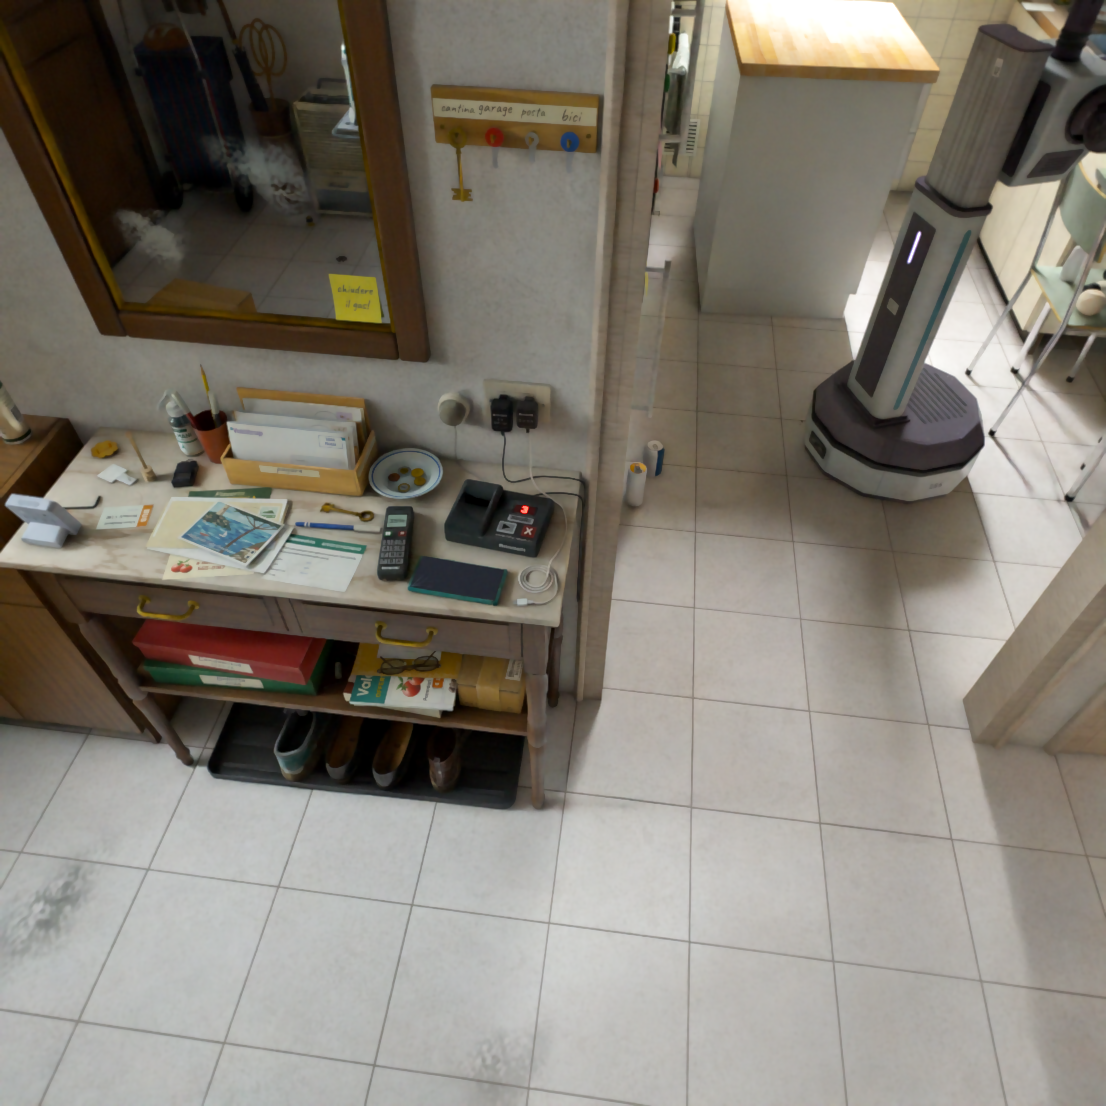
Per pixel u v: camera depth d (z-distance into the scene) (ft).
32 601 5.046
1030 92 5.878
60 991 5.346
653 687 6.977
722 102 10.061
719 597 7.653
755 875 5.916
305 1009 5.295
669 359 10.215
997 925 5.706
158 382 4.849
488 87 3.377
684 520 8.325
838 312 10.805
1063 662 5.727
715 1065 5.117
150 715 5.793
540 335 4.271
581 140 3.460
